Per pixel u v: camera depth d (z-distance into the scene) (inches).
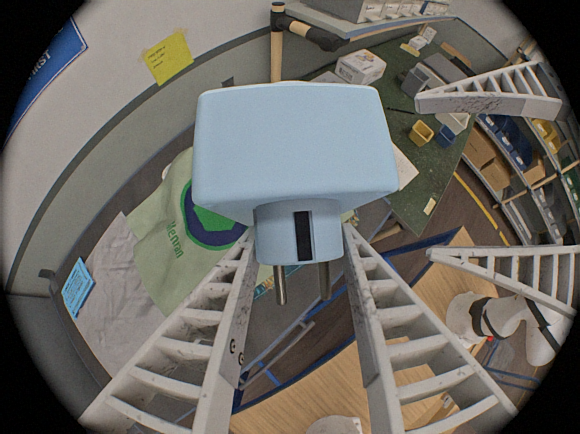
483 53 37.72
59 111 6.86
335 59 28.73
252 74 20.03
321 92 2.76
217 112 2.62
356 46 29.20
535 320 8.28
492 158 54.40
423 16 17.38
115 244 14.36
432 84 27.47
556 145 27.07
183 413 10.86
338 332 47.94
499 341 30.34
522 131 43.56
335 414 16.58
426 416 31.58
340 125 2.71
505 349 29.46
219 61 15.53
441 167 23.71
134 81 10.76
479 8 25.34
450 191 62.69
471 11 28.64
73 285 12.15
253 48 16.92
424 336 2.02
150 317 13.09
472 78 2.88
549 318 6.89
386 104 25.94
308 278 15.14
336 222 3.10
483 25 29.45
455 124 24.46
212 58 14.69
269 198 2.68
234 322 2.18
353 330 48.27
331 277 15.28
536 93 2.00
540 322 7.63
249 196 2.58
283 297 3.32
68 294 11.77
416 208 21.58
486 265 2.36
